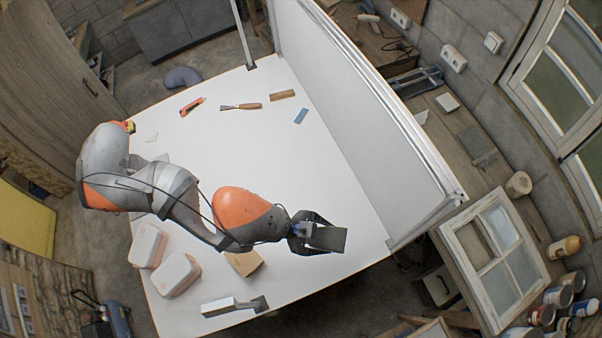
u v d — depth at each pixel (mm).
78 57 1274
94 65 1420
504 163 1193
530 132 992
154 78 2770
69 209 2153
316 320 1726
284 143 1314
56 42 1079
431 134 1279
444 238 1040
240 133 1353
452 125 1296
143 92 2693
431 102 1360
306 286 1043
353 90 852
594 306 649
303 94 1433
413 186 735
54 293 1297
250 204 649
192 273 1009
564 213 912
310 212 803
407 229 893
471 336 1318
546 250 983
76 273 1663
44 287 1227
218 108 1430
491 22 926
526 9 717
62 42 1112
